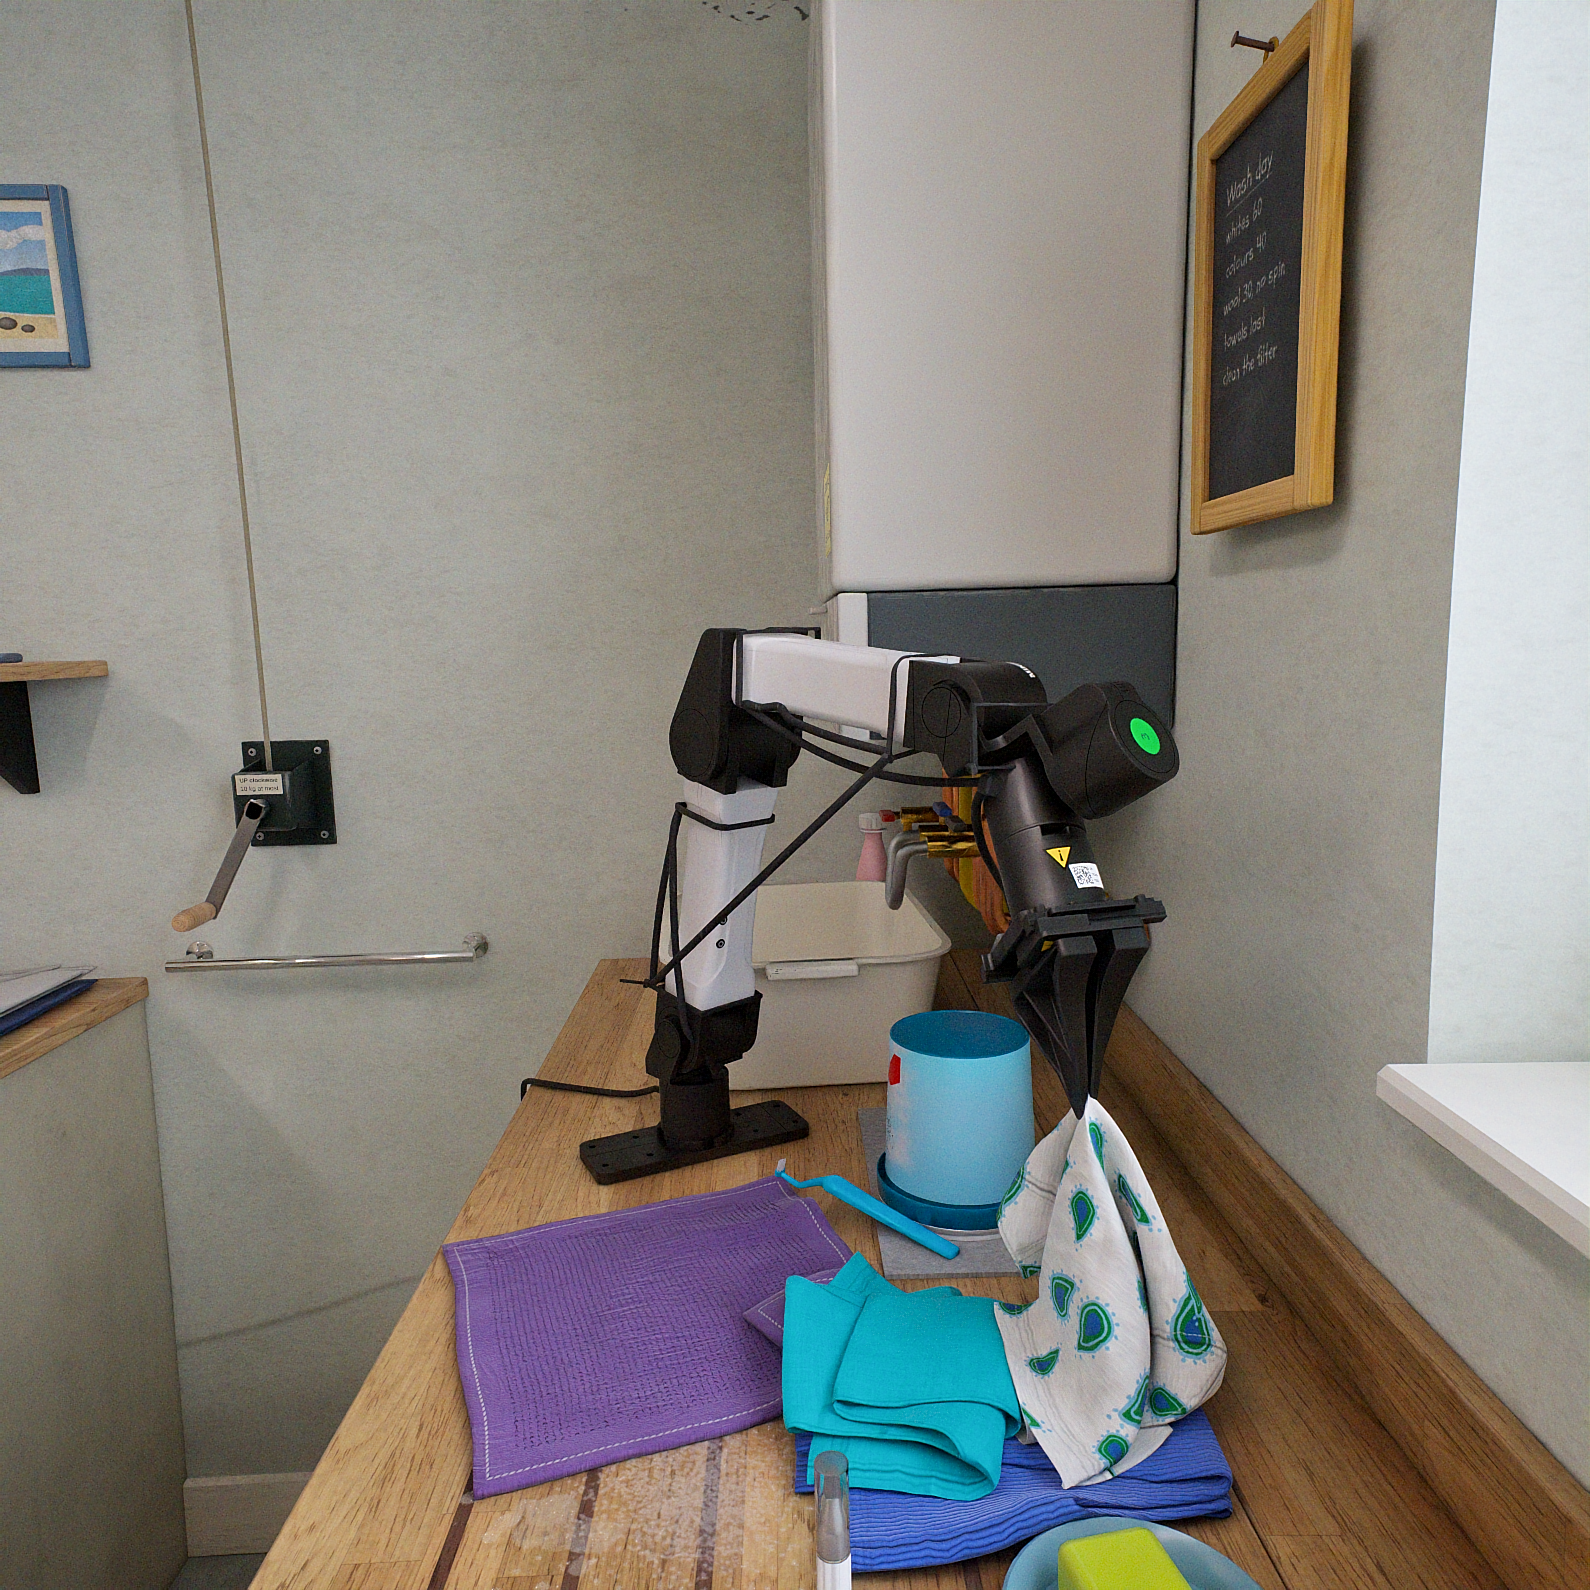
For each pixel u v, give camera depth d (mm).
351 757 1632
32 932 1663
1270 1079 843
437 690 1620
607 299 1549
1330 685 734
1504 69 568
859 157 946
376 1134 1710
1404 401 644
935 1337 700
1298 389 701
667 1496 621
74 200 1529
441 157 1524
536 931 1669
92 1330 1548
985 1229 853
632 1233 881
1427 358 622
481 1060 1696
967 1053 858
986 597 1000
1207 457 862
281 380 1561
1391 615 661
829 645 824
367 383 1562
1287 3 784
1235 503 800
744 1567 574
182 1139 1708
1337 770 728
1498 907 626
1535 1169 511
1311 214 679
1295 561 779
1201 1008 977
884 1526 582
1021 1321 716
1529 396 589
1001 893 1098
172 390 1562
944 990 1464
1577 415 591
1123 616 1003
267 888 1657
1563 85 570
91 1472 1546
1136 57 938
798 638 858
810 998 1131
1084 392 973
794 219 1537
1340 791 725
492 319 1552
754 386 1566
